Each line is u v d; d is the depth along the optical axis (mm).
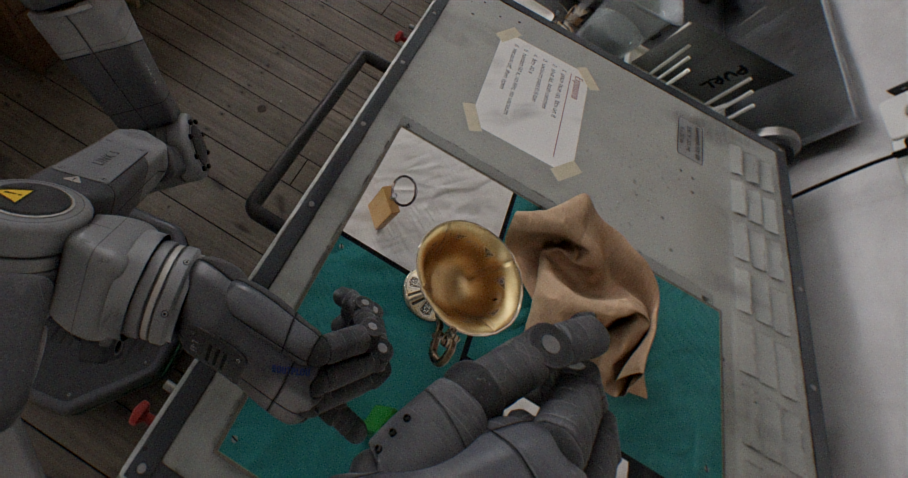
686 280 486
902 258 539
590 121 584
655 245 503
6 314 75
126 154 363
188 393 325
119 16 399
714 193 570
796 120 726
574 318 165
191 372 332
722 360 444
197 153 507
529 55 624
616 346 383
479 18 641
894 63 682
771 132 667
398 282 405
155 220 1151
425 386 365
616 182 539
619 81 643
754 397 431
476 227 357
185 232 1397
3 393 68
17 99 1489
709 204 557
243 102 1699
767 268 525
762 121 790
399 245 424
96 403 964
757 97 833
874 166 626
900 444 456
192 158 499
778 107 775
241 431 320
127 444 1098
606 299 385
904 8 717
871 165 580
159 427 311
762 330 478
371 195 445
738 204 567
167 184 516
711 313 470
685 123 629
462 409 134
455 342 295
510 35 636
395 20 2154
